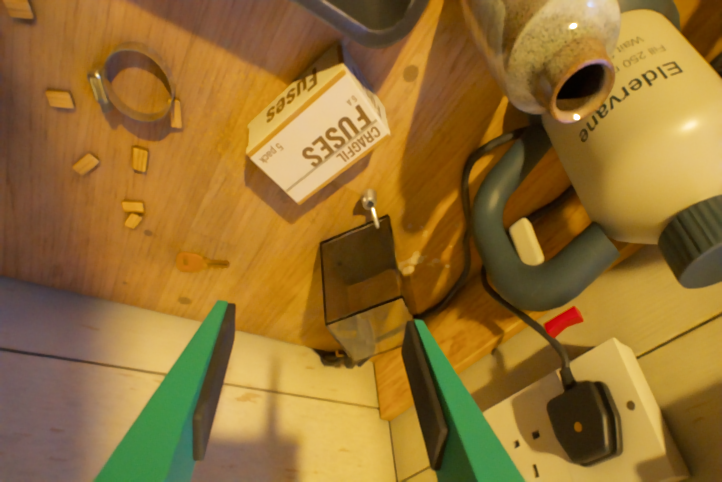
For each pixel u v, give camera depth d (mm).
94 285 406
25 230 346
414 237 423
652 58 234
